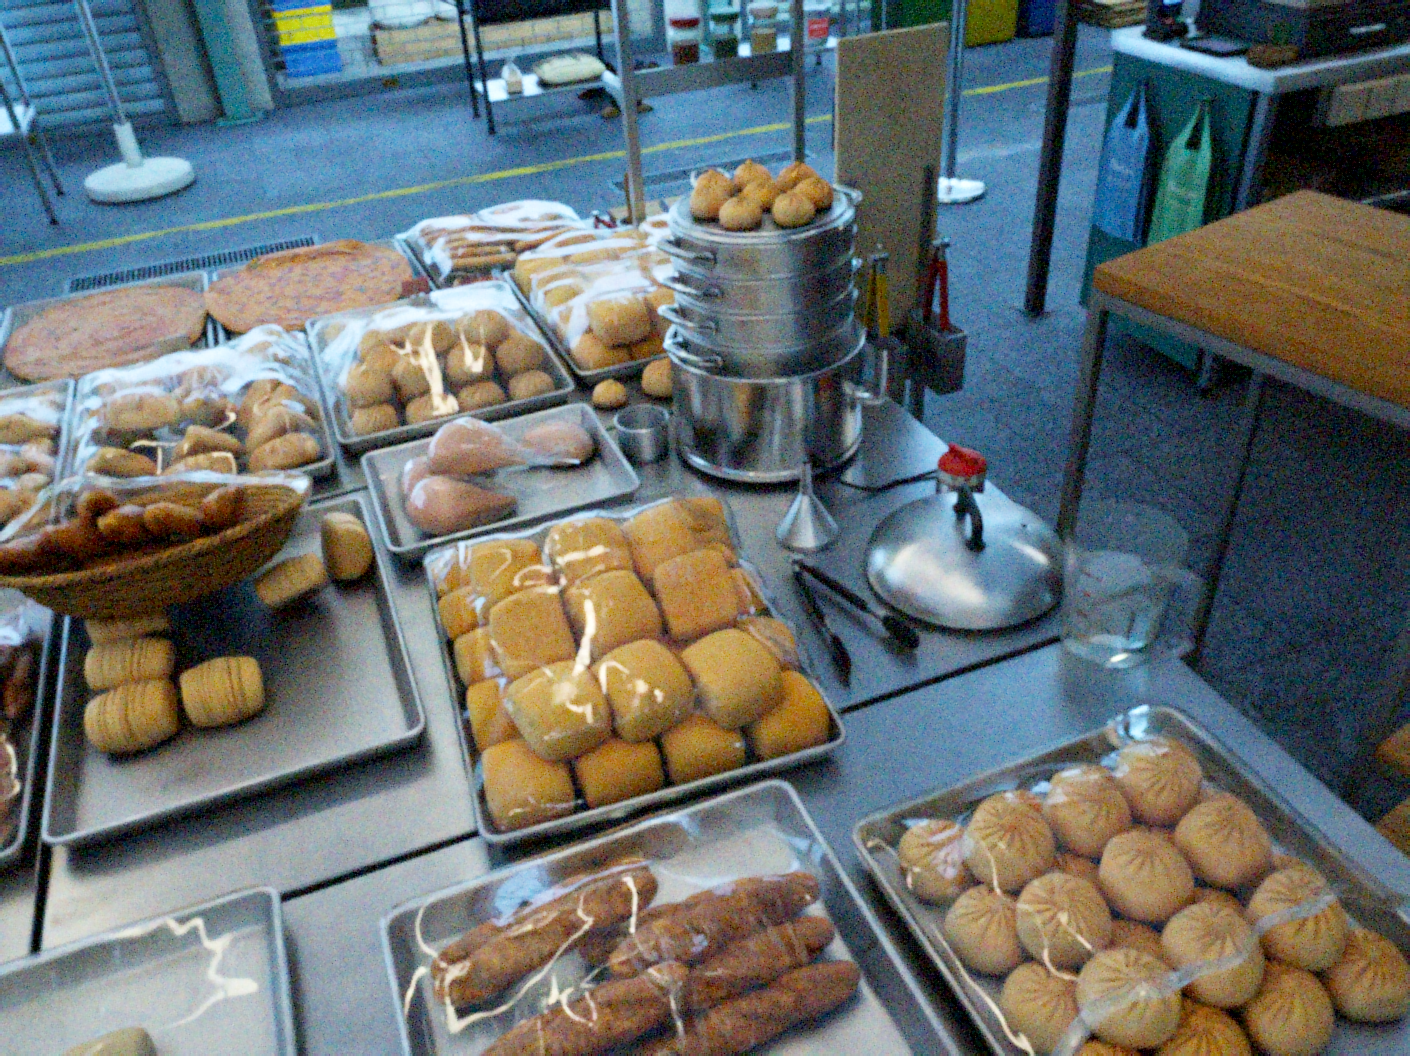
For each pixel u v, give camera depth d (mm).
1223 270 1616
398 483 1813
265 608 1563
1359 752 1567
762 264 1558
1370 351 1392
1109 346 3595
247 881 1183
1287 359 1450
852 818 1205
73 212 5343
